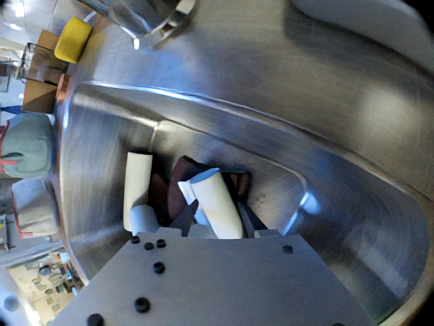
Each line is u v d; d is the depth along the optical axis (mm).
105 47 99
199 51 55
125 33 84
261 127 55
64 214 198
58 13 129
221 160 255
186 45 58
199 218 223
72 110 158
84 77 121
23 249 996
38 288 2388
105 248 262
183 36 59
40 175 172
